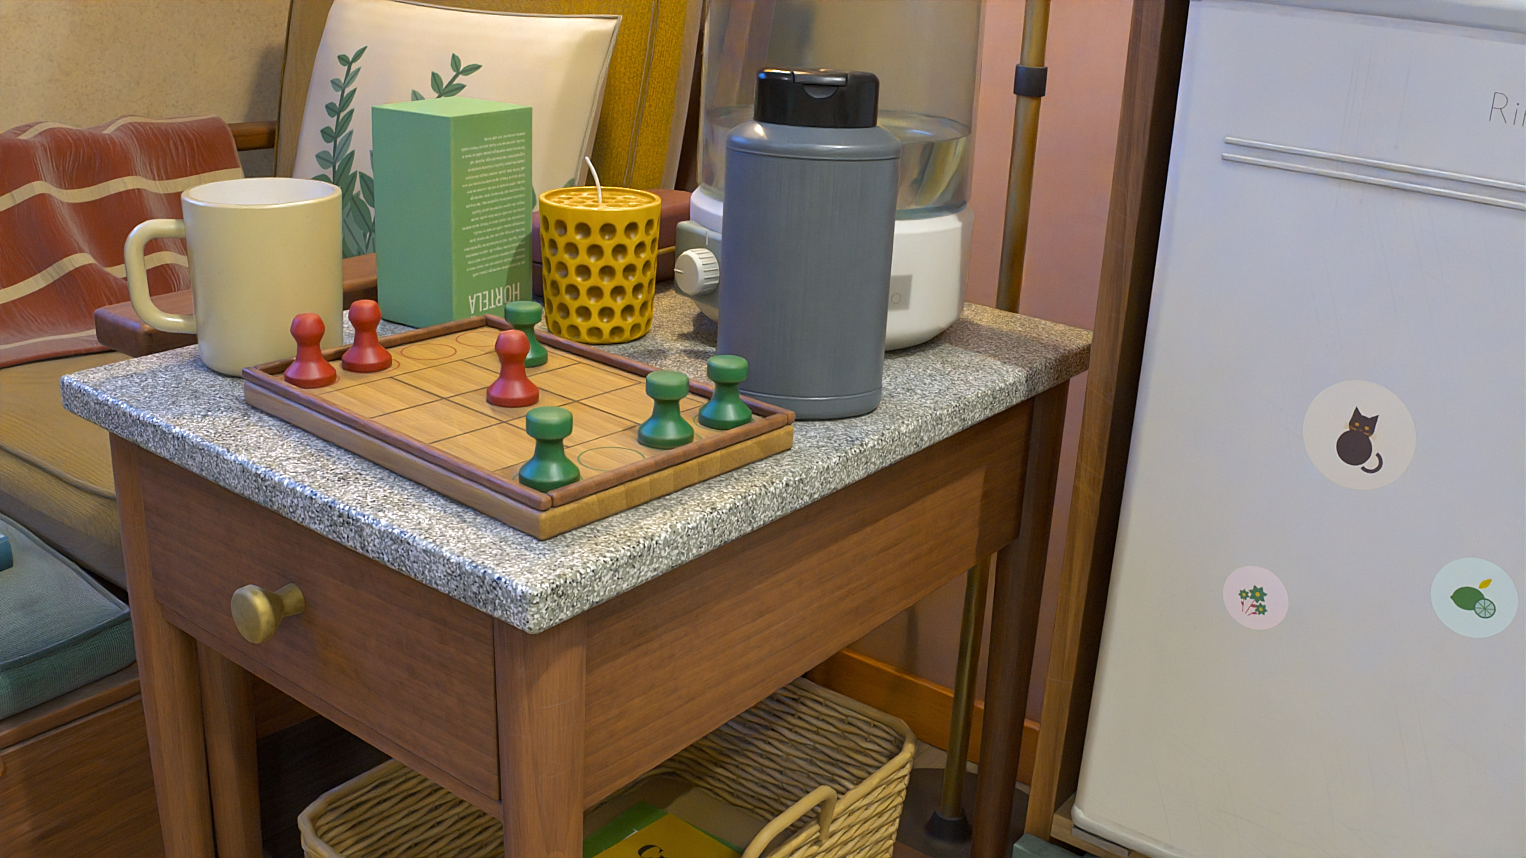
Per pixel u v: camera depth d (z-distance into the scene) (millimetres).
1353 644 700
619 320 798
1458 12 593
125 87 1609
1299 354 679
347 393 665
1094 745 812
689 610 636
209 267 694
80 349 1254
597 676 594
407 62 1218
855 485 728
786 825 802
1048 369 827
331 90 1276
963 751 1263
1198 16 665
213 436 638
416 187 784
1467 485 645
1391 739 700
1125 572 770
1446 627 668
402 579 591
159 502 709
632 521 575
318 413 638
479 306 812
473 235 794
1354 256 650
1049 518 917
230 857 962
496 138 791
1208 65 668
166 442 652
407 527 557
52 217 1325
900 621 1487
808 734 1028
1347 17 623
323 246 710
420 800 922
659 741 643
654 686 629
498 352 655
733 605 664
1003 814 997
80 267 1330
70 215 1371
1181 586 751
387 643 611
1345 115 635
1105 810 818
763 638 693
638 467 582
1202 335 707
